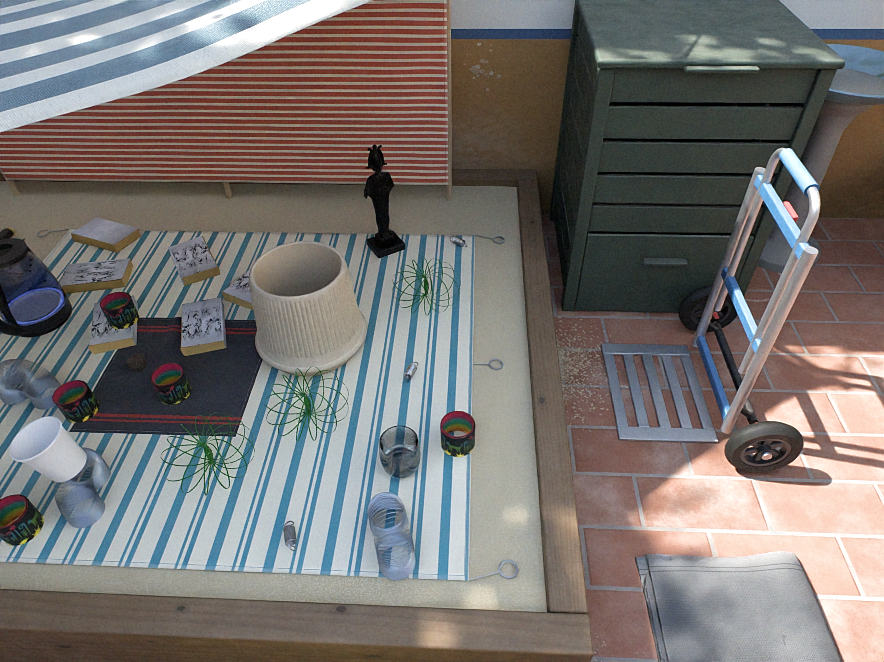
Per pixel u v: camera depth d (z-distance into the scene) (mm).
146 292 1789
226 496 1306
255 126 1961
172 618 1103
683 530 1407
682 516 1432
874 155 2110
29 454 1205
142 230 2013
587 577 1333
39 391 1516
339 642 1070
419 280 1790
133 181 2119
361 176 2064
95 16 1093
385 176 1764
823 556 1358
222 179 2097
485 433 1417
